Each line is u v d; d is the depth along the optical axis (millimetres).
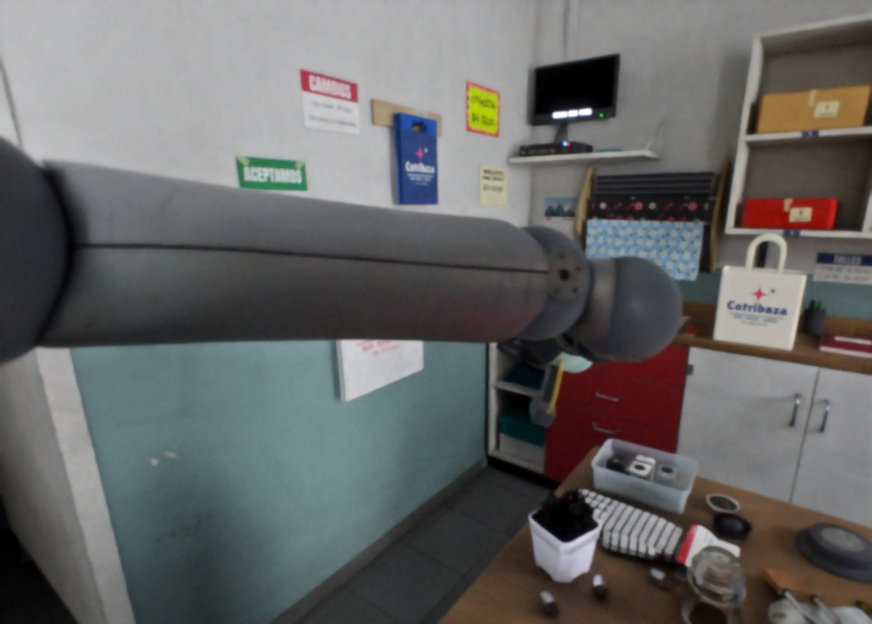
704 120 1971
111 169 185
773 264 1943
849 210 1761
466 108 1936
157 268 180
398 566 1861
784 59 1772
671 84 2011
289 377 1442
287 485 1500
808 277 1885
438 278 235
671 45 1980
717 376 1748
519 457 2452
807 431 1620
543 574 618
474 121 1993
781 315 1620
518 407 2592
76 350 997
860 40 1624
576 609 565
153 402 1137
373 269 218
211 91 1133
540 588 596
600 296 293
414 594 1728
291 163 1332
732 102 1901
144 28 1005
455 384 2196
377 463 1836
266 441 1412
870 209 1533
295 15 1276
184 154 1107
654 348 315
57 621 1616
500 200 2258
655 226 2046
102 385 1045
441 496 2242
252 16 1184
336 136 1444
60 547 1357
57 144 920
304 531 1588
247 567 1427
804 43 1655
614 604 572
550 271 272
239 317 198
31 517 1540
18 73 861
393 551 1941
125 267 178
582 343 343
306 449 1540
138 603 1182
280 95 1277
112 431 1075
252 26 1188
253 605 1466
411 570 1841
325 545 1678
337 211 220
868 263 1767
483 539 2010
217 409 1271
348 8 1408
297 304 206
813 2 1697
